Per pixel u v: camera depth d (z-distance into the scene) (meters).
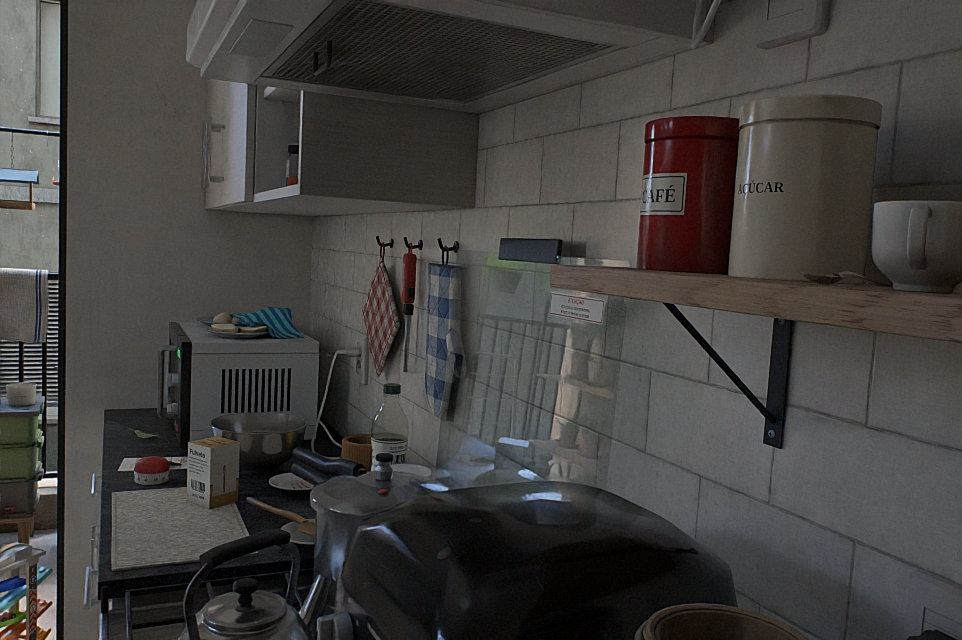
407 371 1.670
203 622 0.891
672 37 0.840
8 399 3.498
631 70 0.993
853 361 0.692
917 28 0.641
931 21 0.630
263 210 2.213
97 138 2.281
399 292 1.781
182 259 2.409
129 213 2.336
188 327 2.230
